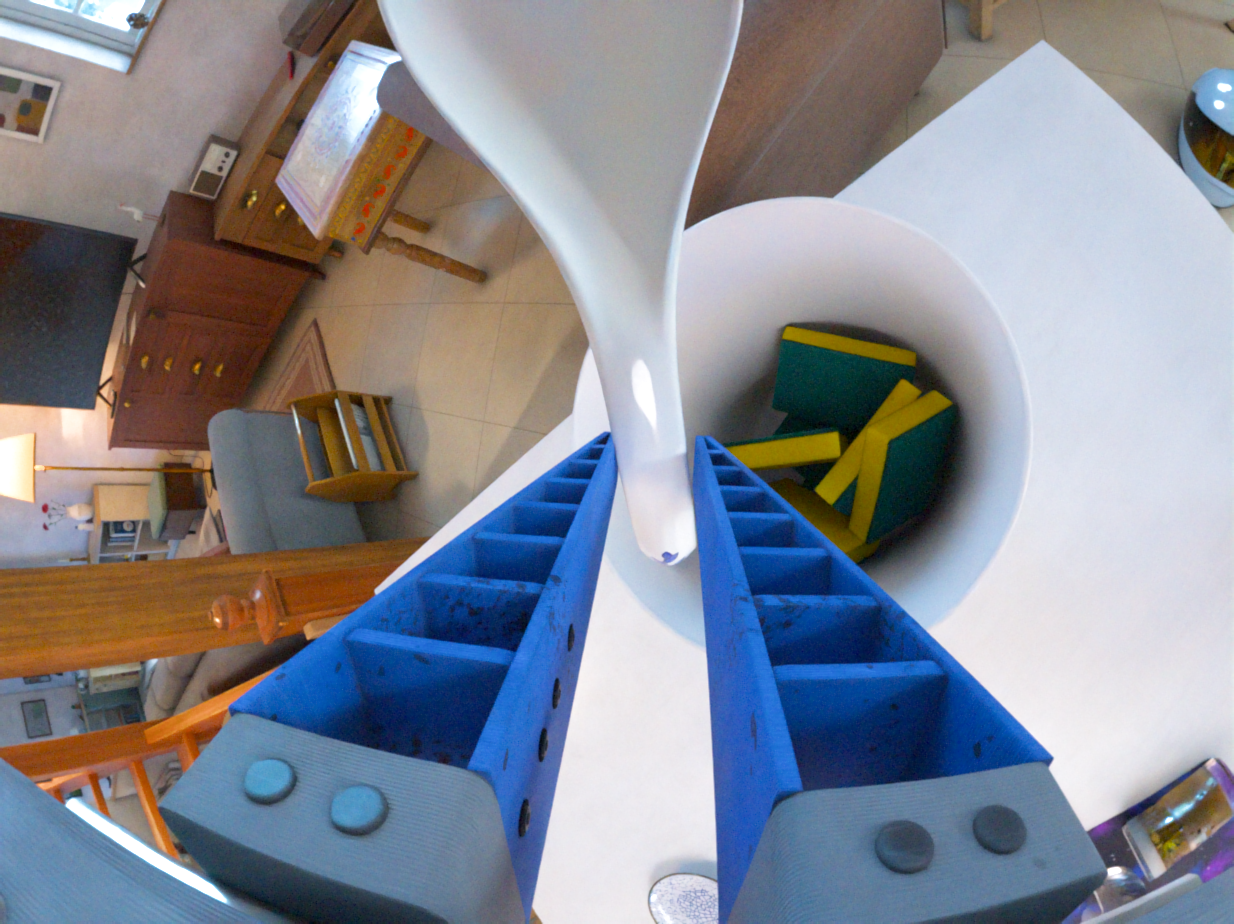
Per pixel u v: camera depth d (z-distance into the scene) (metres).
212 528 2.062
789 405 0.451
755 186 0.810
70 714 4.837
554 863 0.696
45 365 1.766
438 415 1.880
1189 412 0.330
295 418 1.704
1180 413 0.336
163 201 1.878
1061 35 0.829
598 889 0.654
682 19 0.083
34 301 1.498
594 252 0.115
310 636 0.906
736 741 0.053
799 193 0.915
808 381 0.427
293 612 0.867
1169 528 0.341
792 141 0.784
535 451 0.722
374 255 2.162
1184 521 0.332
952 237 0.459
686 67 0.089
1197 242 0.313
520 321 1.691
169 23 1.235
